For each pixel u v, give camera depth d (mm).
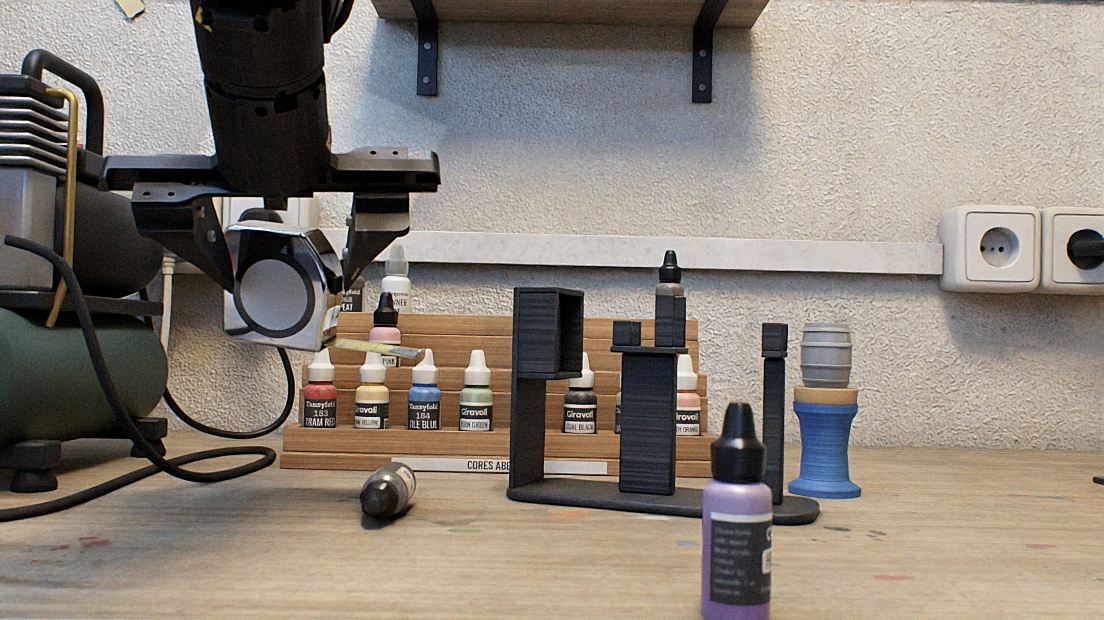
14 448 583
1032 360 974
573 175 974
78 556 423
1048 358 975
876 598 384
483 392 725
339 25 478
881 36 982
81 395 647
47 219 634
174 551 437
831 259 959
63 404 626
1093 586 412
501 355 811
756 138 977
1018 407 973
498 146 974
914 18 982
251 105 440
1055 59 983
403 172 512
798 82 979
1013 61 982
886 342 973
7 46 971
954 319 975
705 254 957
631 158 975
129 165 487
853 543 490
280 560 425
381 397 726
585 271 971
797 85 979
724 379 970
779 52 980
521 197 973
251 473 682
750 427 350
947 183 978
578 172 974
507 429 740
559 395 761
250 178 474
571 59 977
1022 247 931
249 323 577
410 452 716
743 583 340
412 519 526
